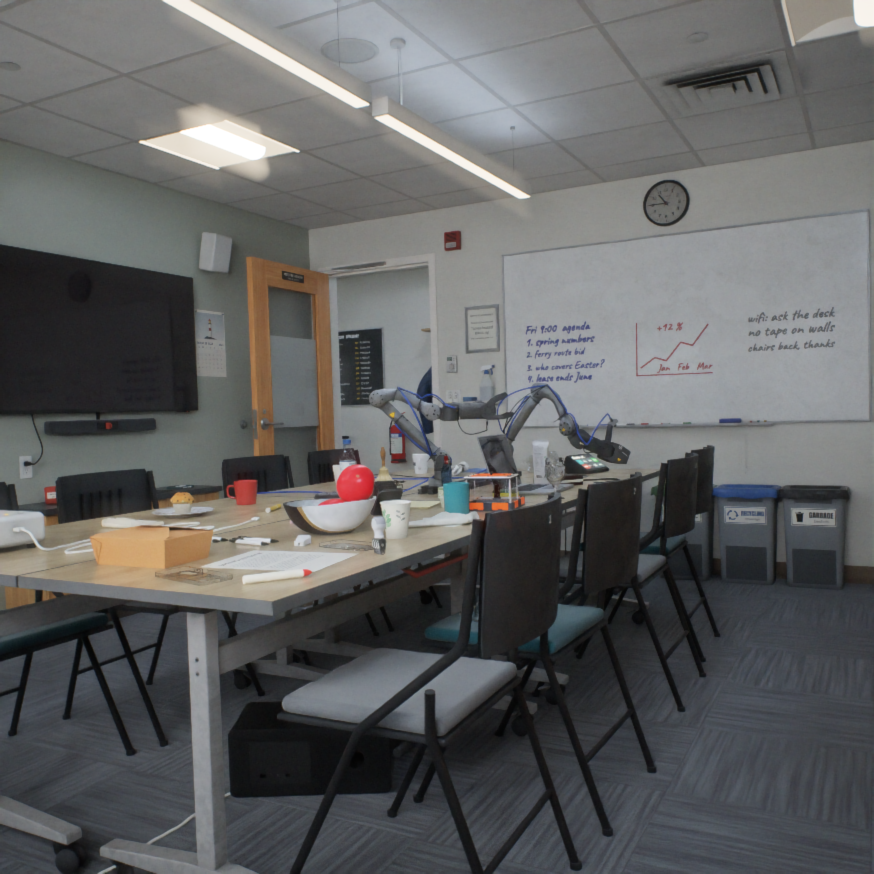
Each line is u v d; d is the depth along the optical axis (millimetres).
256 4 2903
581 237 5446
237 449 5713
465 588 1540
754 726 2727
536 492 3081
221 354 5581
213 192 5305
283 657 3146
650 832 2073
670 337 5197
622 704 2966
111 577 1725
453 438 5953
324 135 4288
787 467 4930
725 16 3104
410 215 6029
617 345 5355
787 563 4747
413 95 3784
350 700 1734
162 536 1814
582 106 3989
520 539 1600
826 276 4772
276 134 4250
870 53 3480
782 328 4894
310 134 4266
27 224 4316
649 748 2579
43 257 4308
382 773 2322
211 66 3402
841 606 4261
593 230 5406
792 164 4840
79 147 4355
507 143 4510
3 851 2080
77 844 1989
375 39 3204
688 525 2985
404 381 8512
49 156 4435
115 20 2986
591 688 3144
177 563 1839
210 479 5479
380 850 2029
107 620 2588
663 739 2645
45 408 4309
